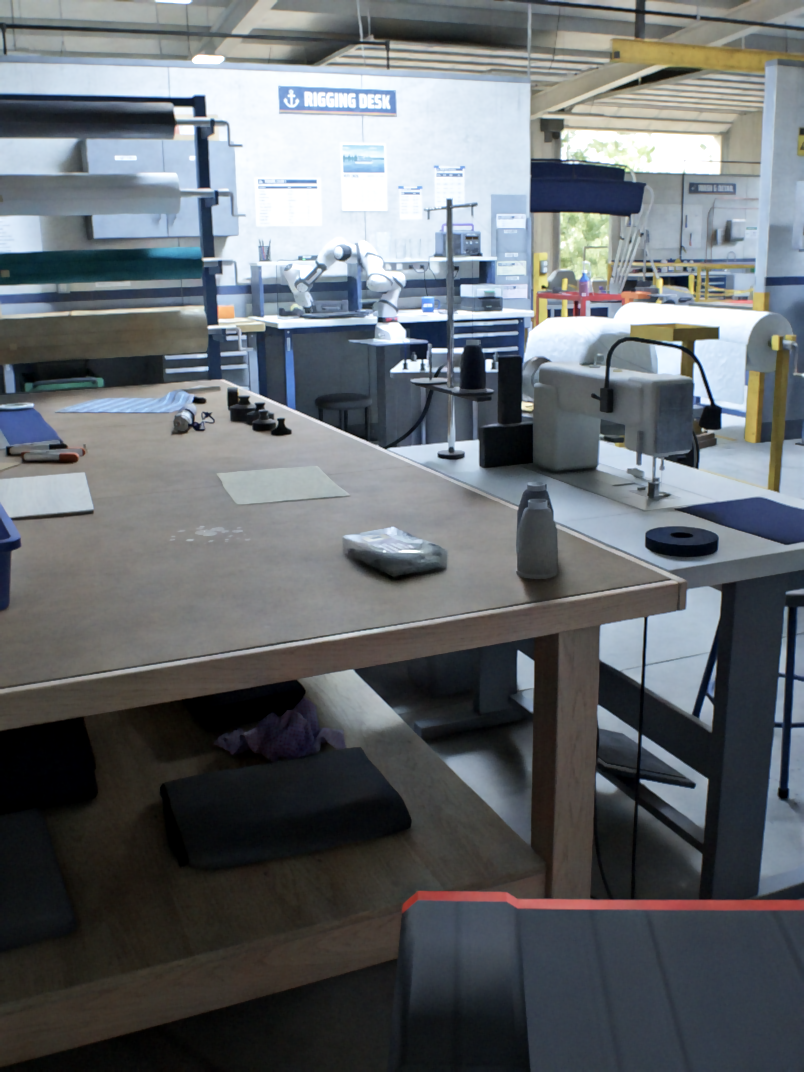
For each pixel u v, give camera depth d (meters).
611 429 4.395
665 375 2.107
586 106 18.448
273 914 1.674
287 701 2.389
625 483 2.298
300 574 1.691
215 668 1.351
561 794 1.754
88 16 12.836
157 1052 1.738
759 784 1.995
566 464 2.407
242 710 2.341
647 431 2.072
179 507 2.153
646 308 5.219
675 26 14.806
